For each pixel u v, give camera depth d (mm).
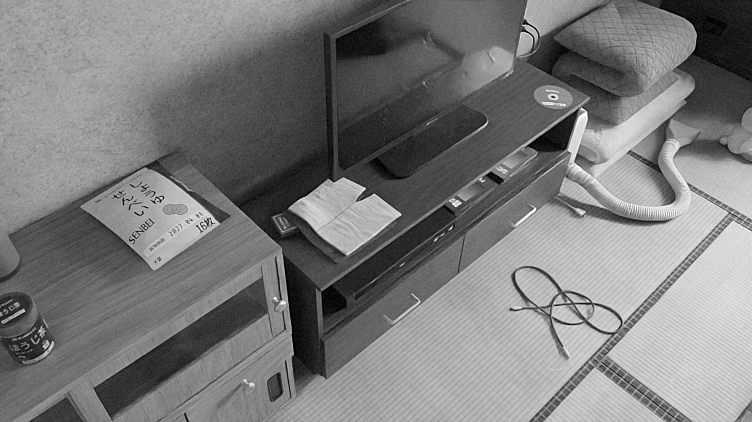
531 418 1846
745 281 2200
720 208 2430
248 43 1500
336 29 1398
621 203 2356
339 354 1814
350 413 1838
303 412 1836
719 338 2044
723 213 2413
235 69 1516
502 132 1940
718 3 2933
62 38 1189
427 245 1888
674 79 2611
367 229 1652
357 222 1667
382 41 1510
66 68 1226
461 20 1688
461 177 1804
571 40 2411
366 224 1663
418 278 1908
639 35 2398
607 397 1896
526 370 1947
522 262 2226
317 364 1830
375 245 1629
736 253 2283
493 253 2249
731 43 2979
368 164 1828
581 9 2595
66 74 1233
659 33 2412
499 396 1887
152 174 1413
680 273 2215
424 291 1995
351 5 1668
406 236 1878
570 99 2057
